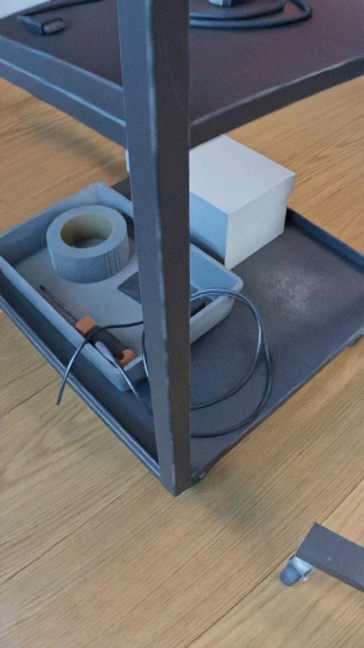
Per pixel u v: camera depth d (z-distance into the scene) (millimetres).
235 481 734
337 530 686
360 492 719
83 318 715
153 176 283
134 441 615
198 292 707
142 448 609
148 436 641
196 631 605
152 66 233
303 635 598
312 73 321
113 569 656
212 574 653
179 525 695
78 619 612
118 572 653
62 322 669
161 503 714
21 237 794
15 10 424
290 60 333
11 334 889
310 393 821
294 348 720
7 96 1426
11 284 792
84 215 809
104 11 403
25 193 1126
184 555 669
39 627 601
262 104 305
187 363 432
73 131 1280
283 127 1290
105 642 594
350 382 832
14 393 819
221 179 762
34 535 681
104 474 739
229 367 702
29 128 1299
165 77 242
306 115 1334
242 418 656
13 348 872
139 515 703
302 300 772
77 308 757
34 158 1210
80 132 1276
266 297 776
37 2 436
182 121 269
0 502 708
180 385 446
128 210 818
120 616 616
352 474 737
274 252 833
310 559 571
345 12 417
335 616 612
